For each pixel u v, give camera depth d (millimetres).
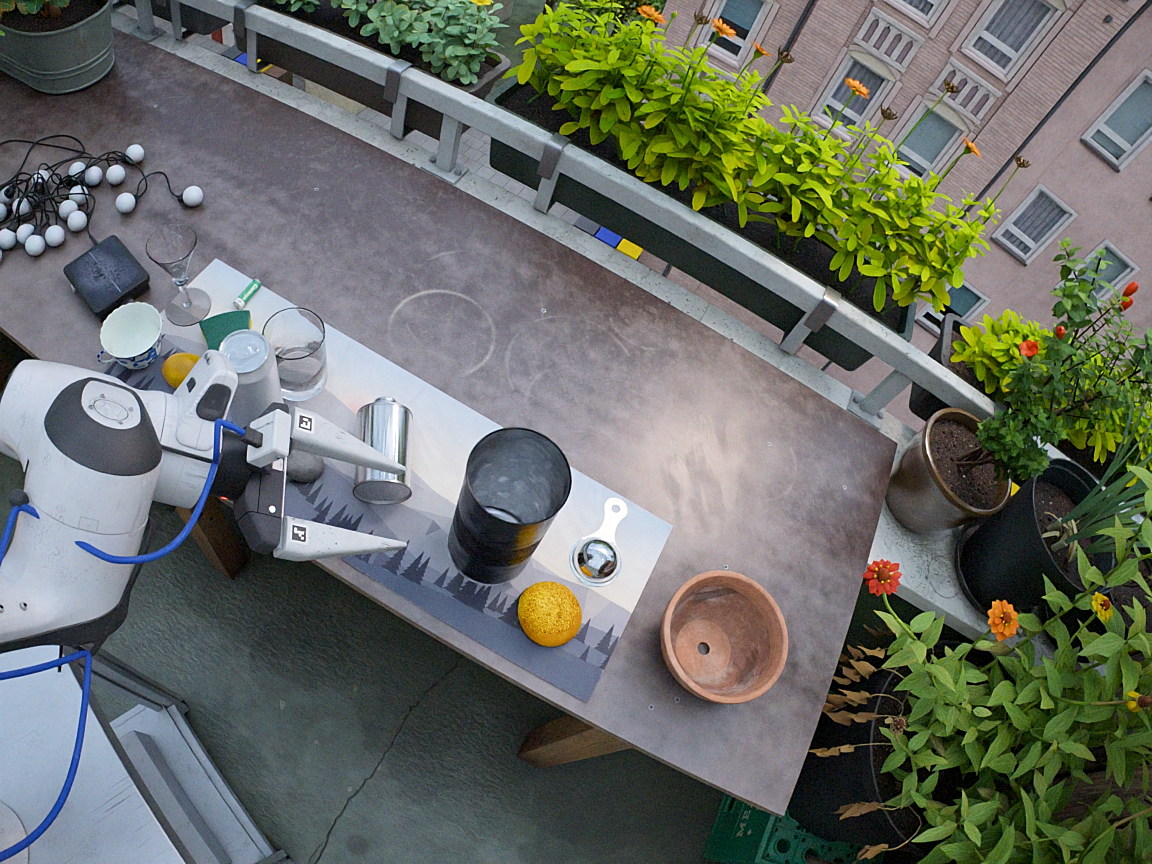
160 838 644
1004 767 830
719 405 1039
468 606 813
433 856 1325
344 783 1350
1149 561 1022
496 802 1412
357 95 1212
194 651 1385
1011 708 811
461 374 954
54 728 660
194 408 512
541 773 1464
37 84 985
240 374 704
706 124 969
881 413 1189
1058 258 707
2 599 364
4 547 365
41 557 391
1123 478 790
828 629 916
